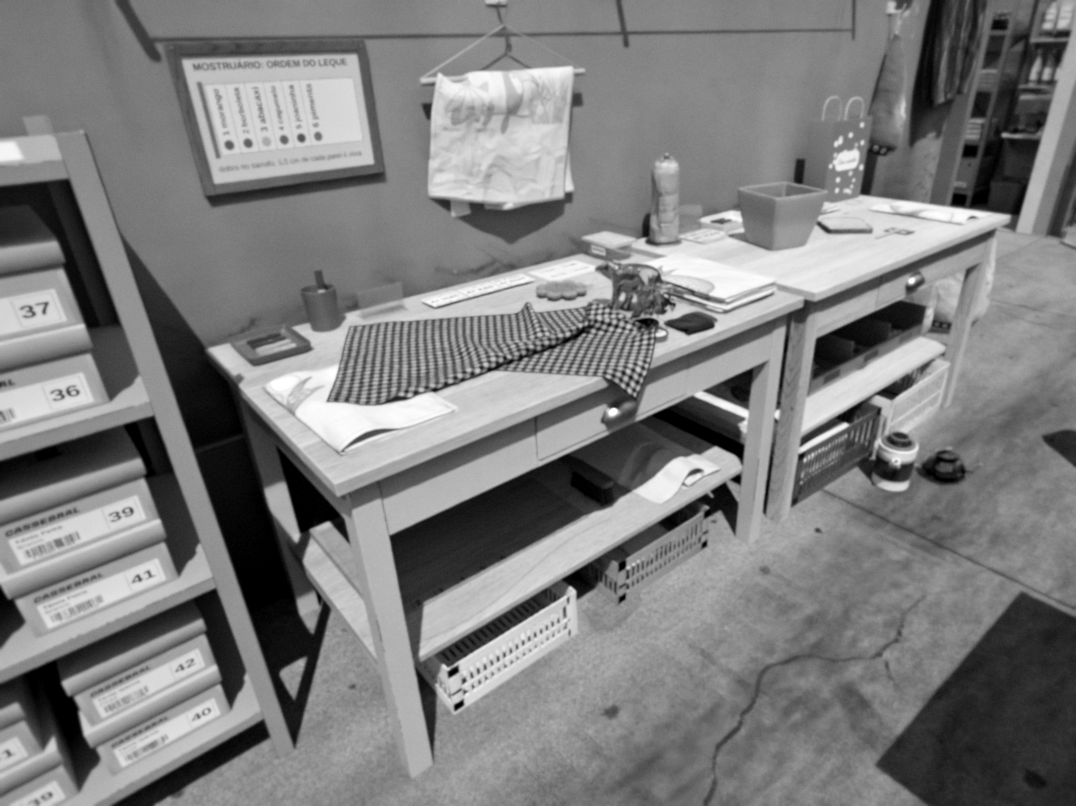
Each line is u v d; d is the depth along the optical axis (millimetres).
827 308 1814
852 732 1442
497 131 1701
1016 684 1537
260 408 1220
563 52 1828
